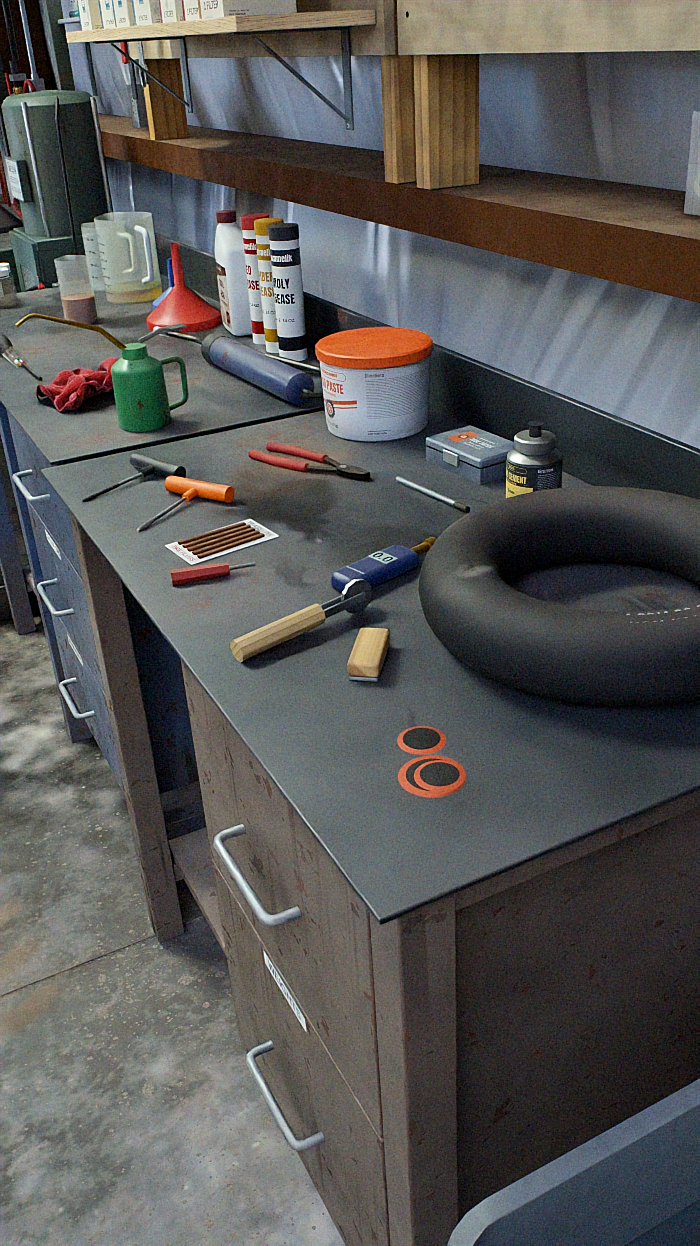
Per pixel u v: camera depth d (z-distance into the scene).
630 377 1.608
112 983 1.864
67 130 2.654
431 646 1.052
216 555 1.257
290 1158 1.557
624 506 1.142
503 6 1.299
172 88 2.594
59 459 1.581
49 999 1.839
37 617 3.075
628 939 1.015
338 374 1.543
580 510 1.146
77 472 1.530
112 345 2.163
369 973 0.867
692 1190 0.831
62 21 2.826
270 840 1.036
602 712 0.938
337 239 2.355
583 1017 1.035
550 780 0.858
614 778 0.856
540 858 0.828
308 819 0.830
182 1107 1.640
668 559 1.123
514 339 1.848
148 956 1.915
